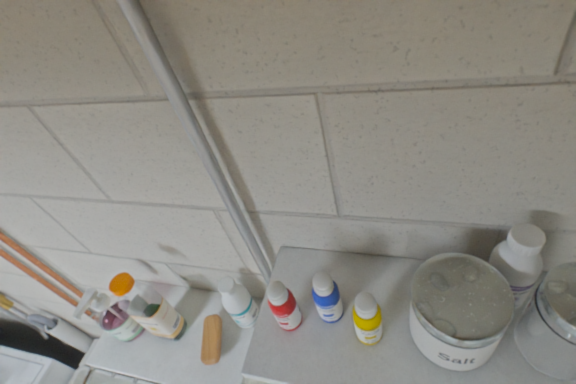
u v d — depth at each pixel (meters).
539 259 0.386
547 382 0.389
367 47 0.307
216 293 0.806
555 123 0.317
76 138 0.506
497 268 0.405
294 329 0.483
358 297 0.404
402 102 0.338
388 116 0.354
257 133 0.414
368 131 0.373
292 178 0.458
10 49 0.410
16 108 0.489
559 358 0.402
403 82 0.323
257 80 0.359
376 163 0.404
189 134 0.398
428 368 0.422
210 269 0.730
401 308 0.478
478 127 0.338
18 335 2.074
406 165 0.395
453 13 0.271
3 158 0.598
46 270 0.952
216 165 0.437
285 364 0.459
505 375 0.402
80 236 0.766
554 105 0.305
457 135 0.351
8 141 0.555
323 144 0.402
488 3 0.261
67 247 0.833
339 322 0.482
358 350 0.452
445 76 0.309
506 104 0.315
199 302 0.799
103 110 0.449
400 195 0.433
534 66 0.285
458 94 0.319
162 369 0.712
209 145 0.420
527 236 0.372
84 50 0.385
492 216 0.422
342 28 0.300
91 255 0.834
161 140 0.465
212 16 0.320
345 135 0.385
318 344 0.468
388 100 0.340
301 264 0.556
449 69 0.304
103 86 0.418
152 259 0.764
